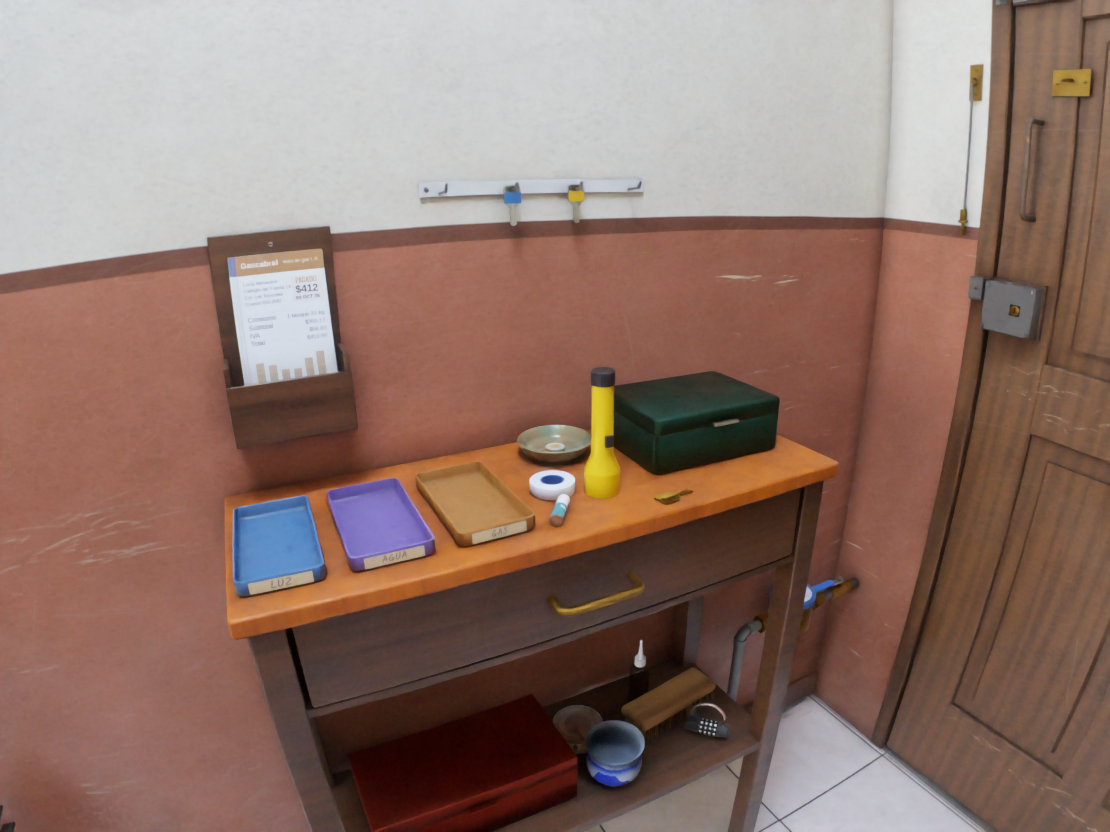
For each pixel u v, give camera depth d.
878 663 1.307
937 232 1.046
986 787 1.070
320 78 0.676
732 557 0.810
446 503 0.740
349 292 0.765
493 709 0.969
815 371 1.168
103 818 0.794
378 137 0.725
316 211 0.720
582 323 0.920
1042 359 0.916
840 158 1.051
